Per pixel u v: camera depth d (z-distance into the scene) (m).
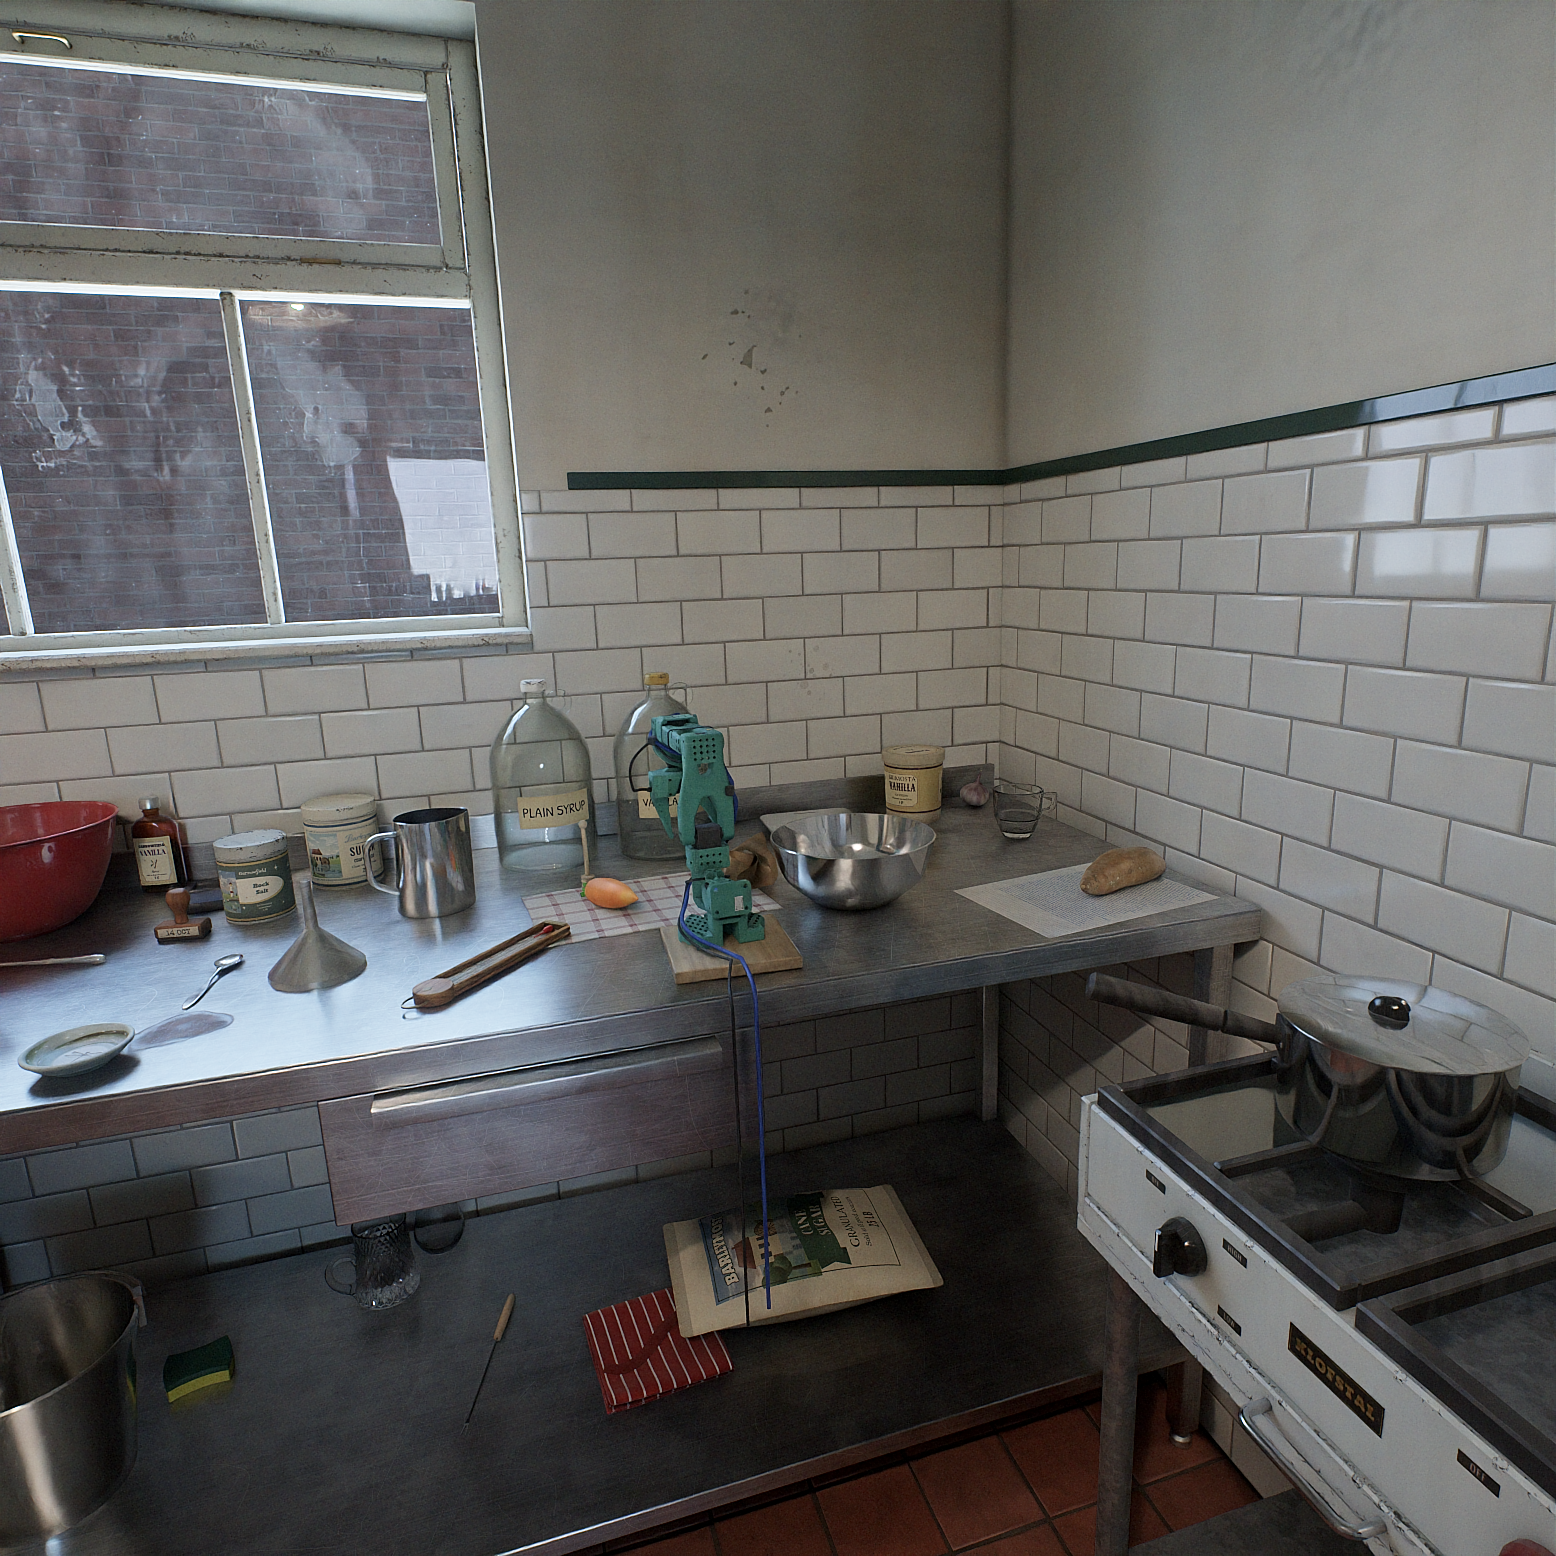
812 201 1.659
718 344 1.661
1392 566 1.087
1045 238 1.661
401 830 1.350
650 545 1.693
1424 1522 0.619
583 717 1.719
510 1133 1.059
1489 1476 0.572
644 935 1.277
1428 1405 0.608
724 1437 1.342
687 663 1.754
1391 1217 0.857
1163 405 1.421
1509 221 0.935
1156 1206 0.858
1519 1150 0.926
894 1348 1.483
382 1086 1.001
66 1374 1.378
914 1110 2.098
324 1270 1.691
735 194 1.620
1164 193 1.377
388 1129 1.018
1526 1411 0.740
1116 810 1.621
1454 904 1.055
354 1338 1.538
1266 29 1.183
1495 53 0.932
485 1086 1.013
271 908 1.373
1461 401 0.989
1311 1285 0.697
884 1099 2.070
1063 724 1.746
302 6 1.453
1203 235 1.314
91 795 1.519
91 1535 1.233
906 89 1.667
